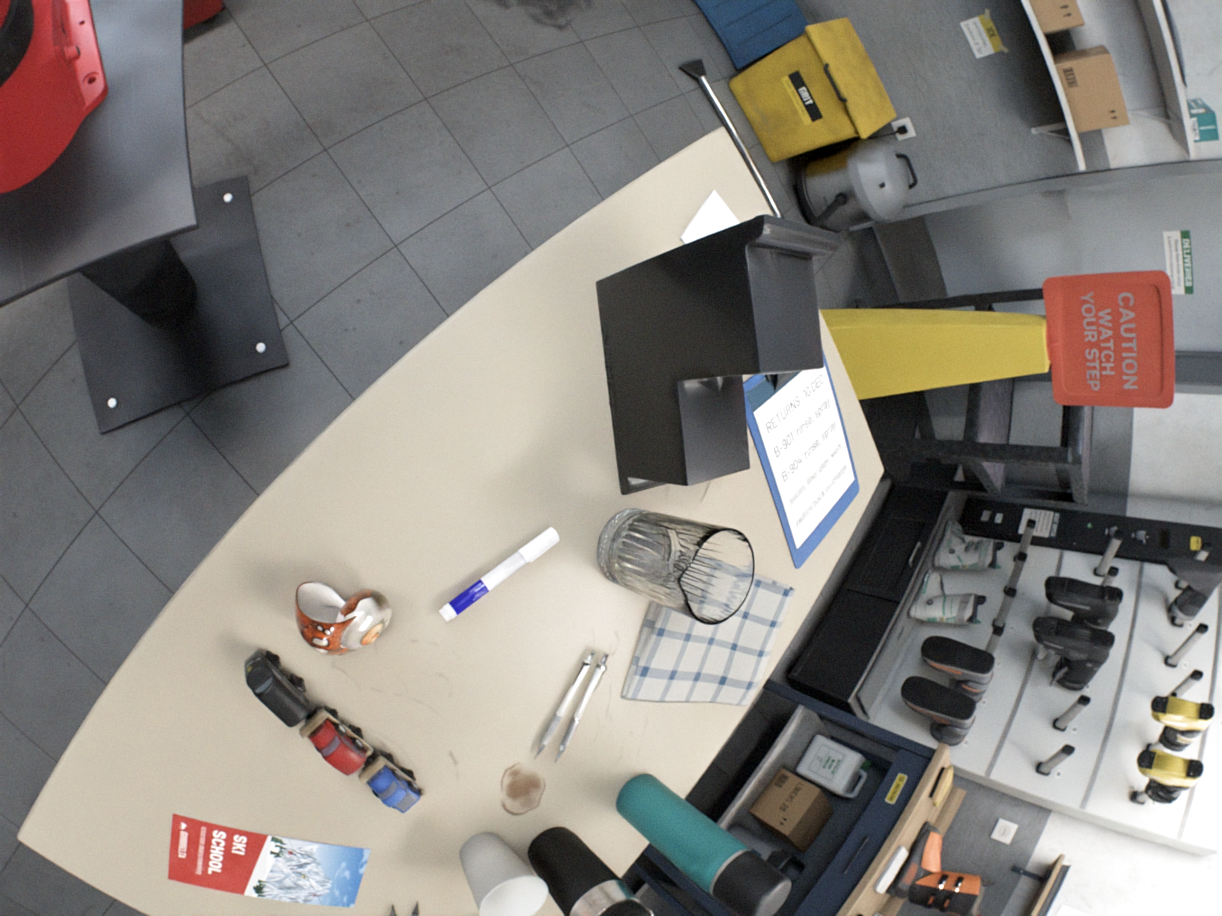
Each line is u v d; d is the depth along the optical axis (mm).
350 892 387
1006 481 2441
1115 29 739
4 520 566
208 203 777
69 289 619
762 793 1703
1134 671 1238
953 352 857
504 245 1199
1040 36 825
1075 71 846
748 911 393
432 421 431
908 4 1194
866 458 873
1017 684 1567
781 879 412
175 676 306
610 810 587
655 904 1569
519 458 483
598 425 531
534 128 1205
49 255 227
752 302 349
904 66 1402
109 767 259
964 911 1023
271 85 806
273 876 341
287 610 365
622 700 581
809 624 2135
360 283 1010
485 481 464
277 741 358
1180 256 1170
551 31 1189
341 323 997
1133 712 1143
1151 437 1579
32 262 218
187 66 673
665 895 1471
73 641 665
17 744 538
